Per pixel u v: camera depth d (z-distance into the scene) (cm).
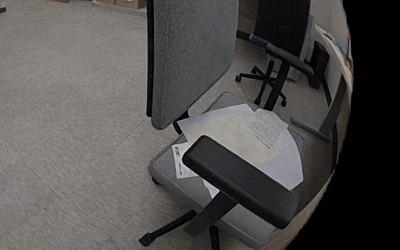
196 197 37.7
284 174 33.5
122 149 105.5
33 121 125.3
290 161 35.7
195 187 39.5
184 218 60.4
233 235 27.3
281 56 48.1
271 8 91.2
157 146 105.3
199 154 24.3
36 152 105.0
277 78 53.0
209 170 22.1
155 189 83.7
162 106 39.9
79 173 94.0
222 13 44.5
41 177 91.6
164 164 46.4
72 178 91.6
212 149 24.6
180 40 34.5
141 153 102.4
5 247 57.2
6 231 64.5
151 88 42.5
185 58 37.2
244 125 51.7
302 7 69.4
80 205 79.1
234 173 20.6
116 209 76.8
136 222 70.5
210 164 22.6
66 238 65.0
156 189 83.6
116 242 63.1
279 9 86.2
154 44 35.6
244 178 19.5
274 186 16.6
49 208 77.3
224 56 52.8
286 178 32.1
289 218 10.6
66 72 172.1
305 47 116.4
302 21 73.4
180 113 47.1
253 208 16.0
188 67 39.0
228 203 22.1
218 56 49.8
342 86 49.9
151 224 68.8
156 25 33.4
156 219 70.5
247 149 44.1
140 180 88.8
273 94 55.8
